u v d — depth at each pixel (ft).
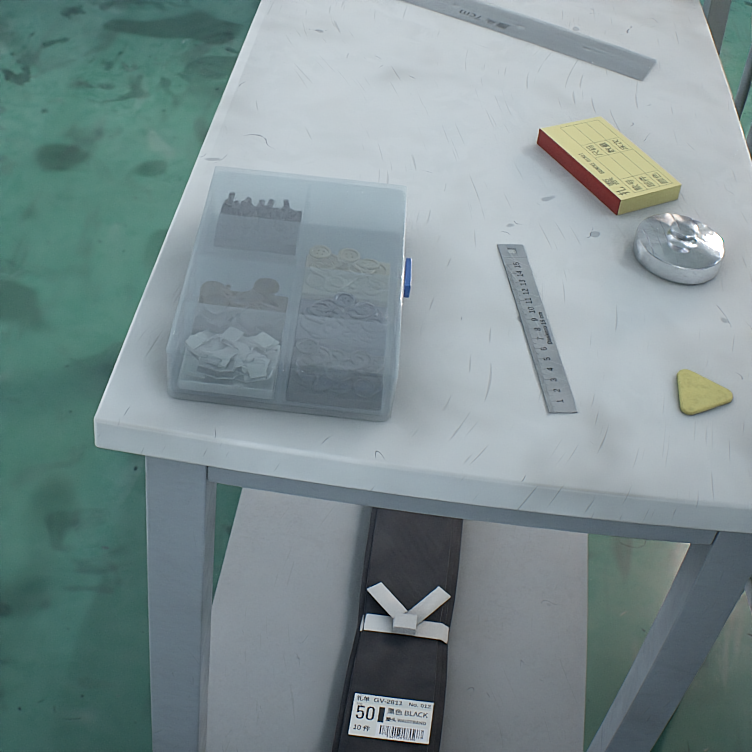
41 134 8.028
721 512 2.243
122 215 7.317
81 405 6.004
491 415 2.439
